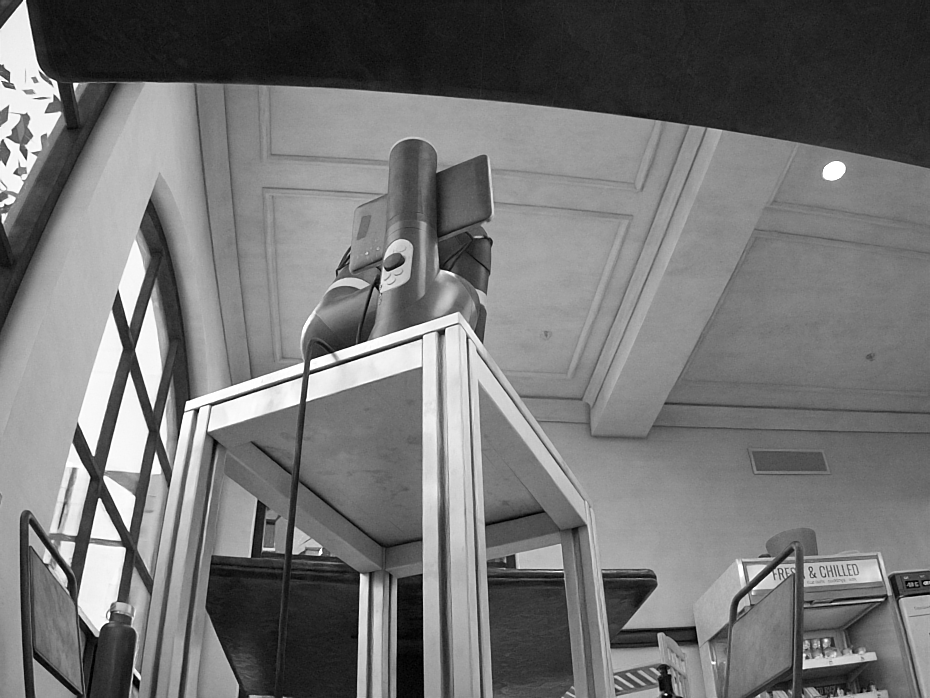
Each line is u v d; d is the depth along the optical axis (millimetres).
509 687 1716
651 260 4157
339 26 517
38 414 1810
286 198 3830
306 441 942
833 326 4709
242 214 3893
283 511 997
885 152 606
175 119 2928
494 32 526
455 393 739
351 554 1098
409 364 787
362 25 517
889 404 5415
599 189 3855
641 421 5028
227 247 4019
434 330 797
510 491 1048
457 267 1584
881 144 599
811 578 3891
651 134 3597
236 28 512
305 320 4521
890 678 3804
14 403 1661
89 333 2172
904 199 3901
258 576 1204
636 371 4625
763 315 4612
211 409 875
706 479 5039
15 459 1671
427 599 626
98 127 2296
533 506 1082
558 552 4593
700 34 527
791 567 3922
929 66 537
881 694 3702
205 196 3636
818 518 4947
